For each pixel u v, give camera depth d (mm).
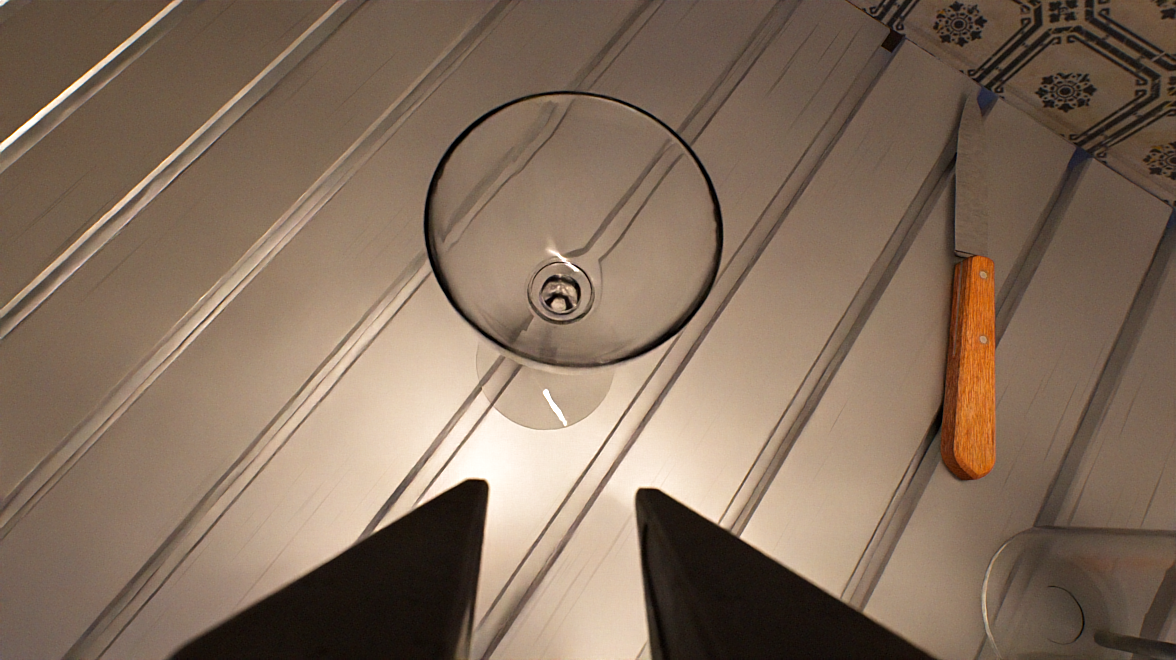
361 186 293
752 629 70
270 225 284
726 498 271
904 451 285
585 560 259
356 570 76
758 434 280
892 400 291
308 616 66
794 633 70
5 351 258
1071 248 323
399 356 274
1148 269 338
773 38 340
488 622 260
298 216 294
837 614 75
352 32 315
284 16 314
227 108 299
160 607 239
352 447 262
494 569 254
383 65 312
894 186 322
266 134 296
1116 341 325
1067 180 347
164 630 237
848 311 314
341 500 256
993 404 282
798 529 271
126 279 271
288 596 69
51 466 253
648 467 272
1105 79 307
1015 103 342
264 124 297
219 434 258
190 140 292
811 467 279
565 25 329
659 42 332
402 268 285
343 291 279
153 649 235
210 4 311
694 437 277
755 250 318
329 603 69
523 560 257
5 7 303
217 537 248
